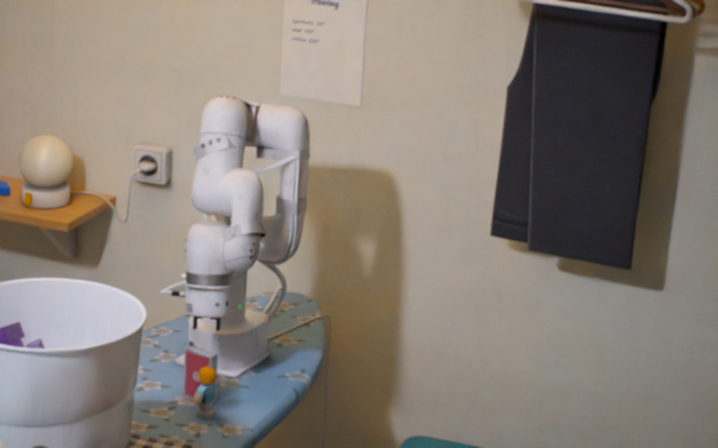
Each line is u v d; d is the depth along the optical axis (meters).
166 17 3.700
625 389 3.576
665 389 3.547
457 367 3.689
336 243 3.707
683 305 3.488
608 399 3.594
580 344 3.583
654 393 3.557
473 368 3.677
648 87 3.284
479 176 3.561
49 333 2.866
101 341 2.853
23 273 3.990
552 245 3.429
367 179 3.644
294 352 3.442
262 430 3.129
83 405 2.637
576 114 3.344
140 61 3.748
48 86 3.840
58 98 3.839
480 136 3.537
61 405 2.622
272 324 3.570
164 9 3.697
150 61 3.740
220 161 3.146
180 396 3.218
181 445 3.027
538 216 3.423
